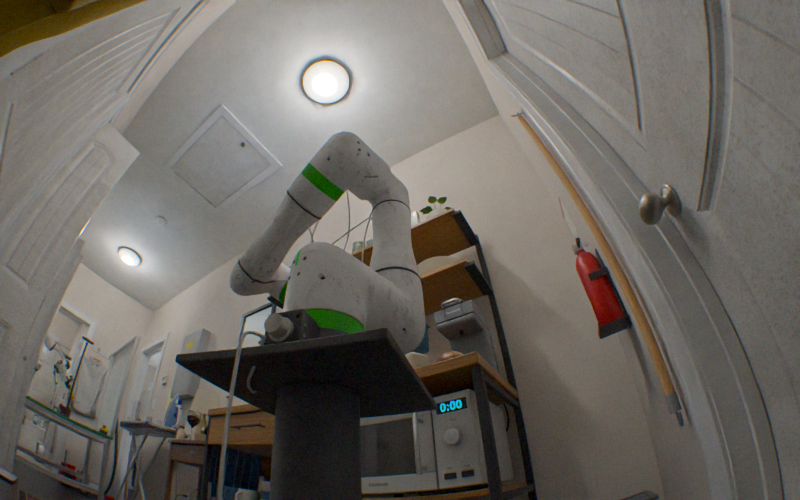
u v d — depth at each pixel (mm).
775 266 222
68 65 436
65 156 868
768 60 126
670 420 559
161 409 2416
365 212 2328
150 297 3651
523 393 1128
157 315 3752
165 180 2368
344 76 1894
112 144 1244
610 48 440
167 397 2462
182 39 1275
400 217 825
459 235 1547
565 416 995
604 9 373
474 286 1365
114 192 2357
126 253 2916
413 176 2277
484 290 1361
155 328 3550
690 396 393
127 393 3065
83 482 1679
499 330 1267
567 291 1259
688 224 437
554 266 1354
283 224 814
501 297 1413
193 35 1402
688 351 391
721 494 247
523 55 1023
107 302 3265
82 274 3009
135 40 739
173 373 2625
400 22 1680
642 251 527
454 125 2258
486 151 2028
